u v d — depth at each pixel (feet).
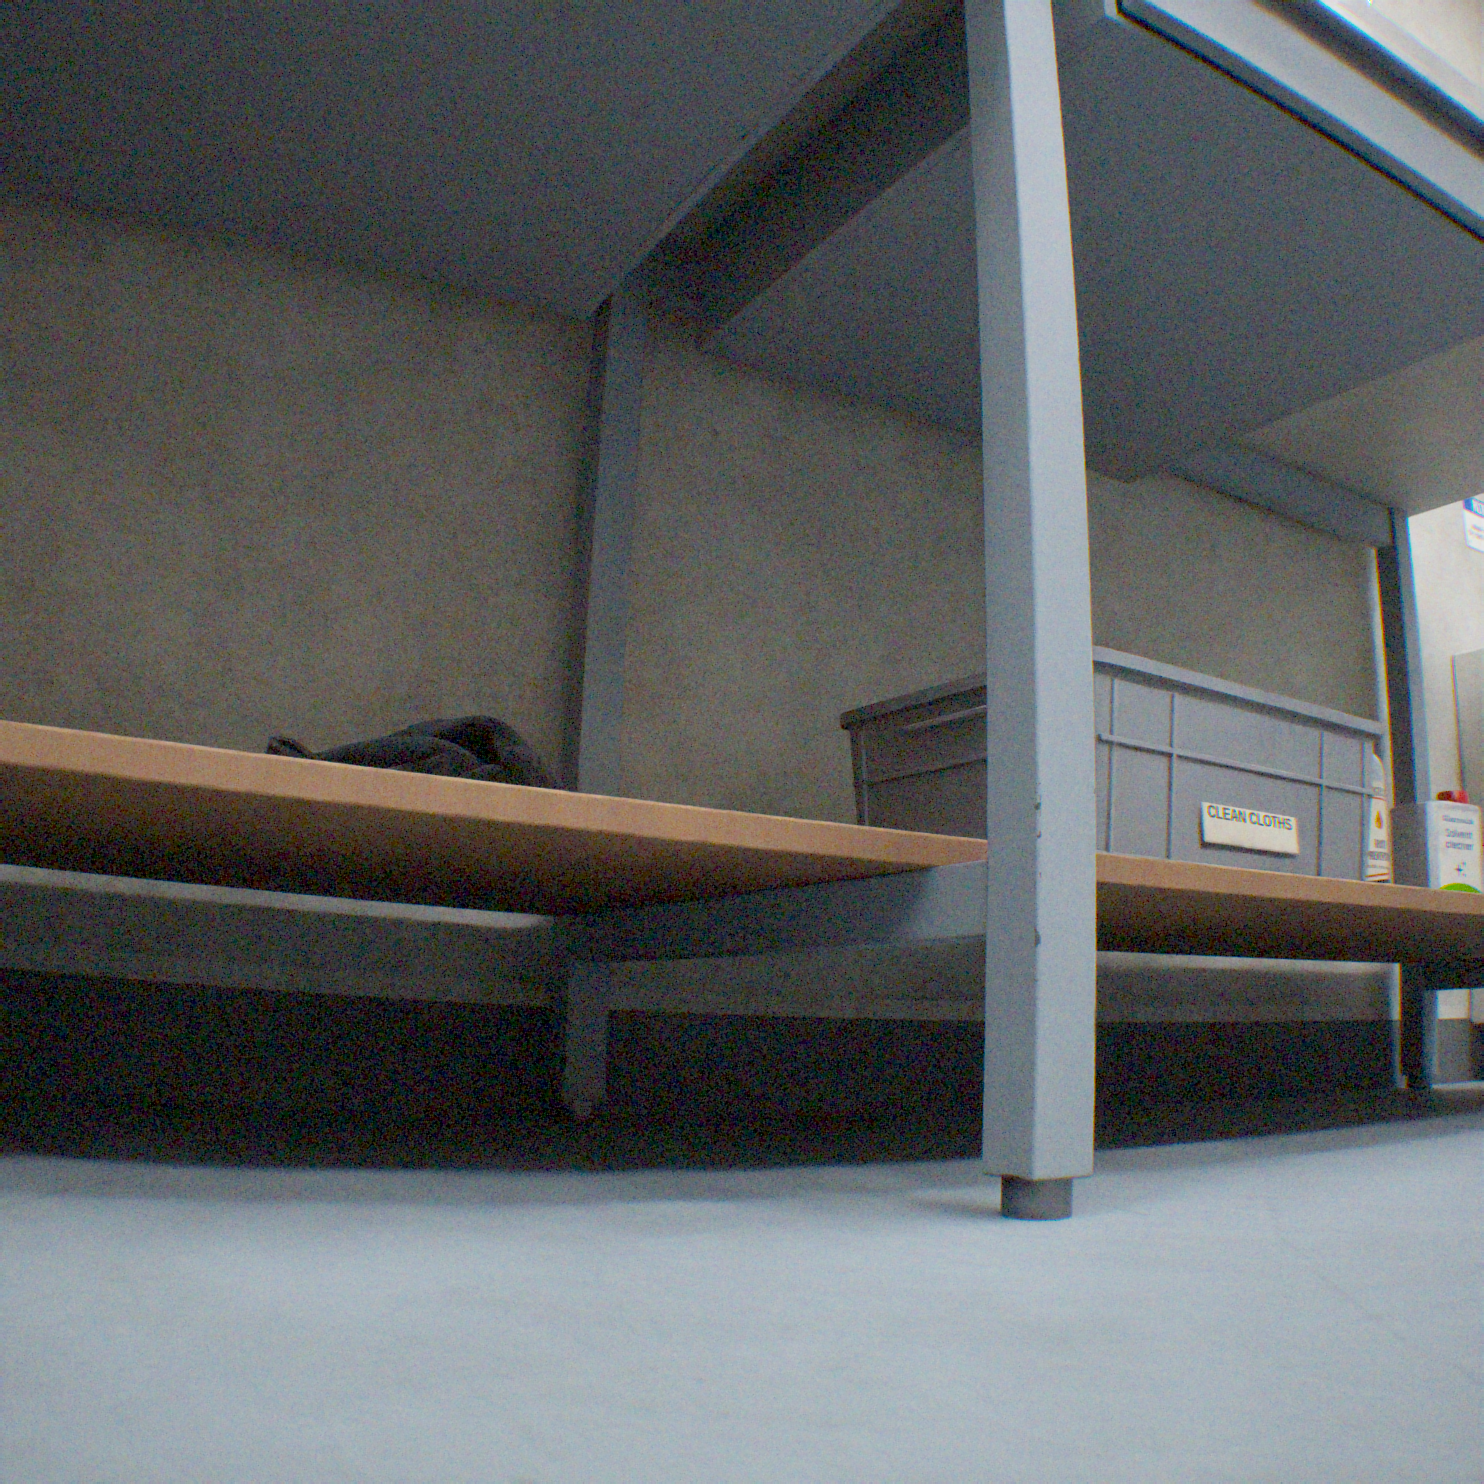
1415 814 4.772
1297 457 5.735
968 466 5.116
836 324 4.048
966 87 3.048
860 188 3.440
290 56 2.781
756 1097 4.244
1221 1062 5.325
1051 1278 1.550
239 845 2.454
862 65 3.389
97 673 3.443
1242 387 4.286
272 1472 0.762
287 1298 1.265
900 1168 2.800
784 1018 4.339
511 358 4.216
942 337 4.098
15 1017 3.195
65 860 2.946
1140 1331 1.253
